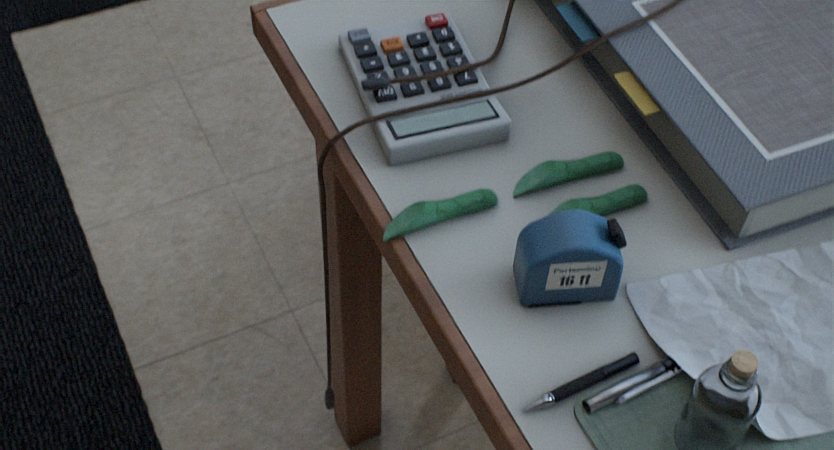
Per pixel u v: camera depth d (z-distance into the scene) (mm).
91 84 1970
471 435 1517
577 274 711
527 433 676
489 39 925
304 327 1630
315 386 1563
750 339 721
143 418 1516
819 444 673
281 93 1967
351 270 1167
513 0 929
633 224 792
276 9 945
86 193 1796
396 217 786
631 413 684
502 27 926
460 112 835
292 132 1902
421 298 746
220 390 1555
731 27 864
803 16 874
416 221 772
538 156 835
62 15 2085
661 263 768
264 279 1688
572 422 682
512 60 908
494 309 738
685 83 820
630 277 759
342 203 1069
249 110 1936
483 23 939
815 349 719
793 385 699
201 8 2120
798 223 791
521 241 721
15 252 1704
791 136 784
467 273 758
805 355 715
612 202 790
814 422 681
